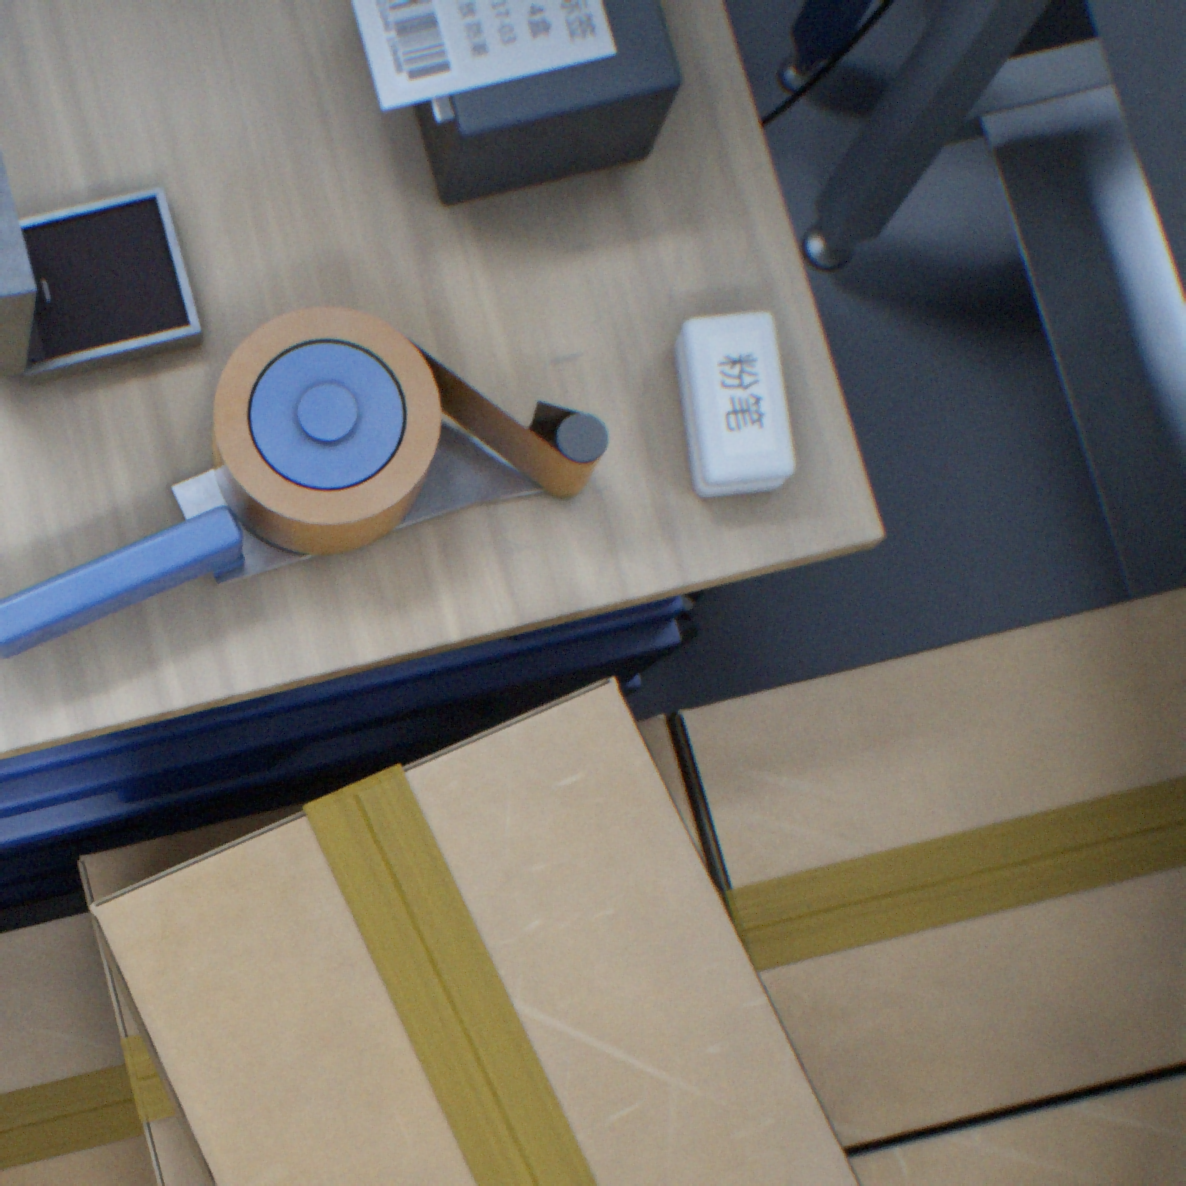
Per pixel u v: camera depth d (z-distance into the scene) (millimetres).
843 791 1148
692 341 1008
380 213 1047
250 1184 905
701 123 1052
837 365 1785
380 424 978
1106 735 1150
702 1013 912
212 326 1041
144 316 1027
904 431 1777
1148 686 1153
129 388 1037
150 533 1028
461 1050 912
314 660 1019
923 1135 1140
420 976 916
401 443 999
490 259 1044
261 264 1045
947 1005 1132
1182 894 1139
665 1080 909
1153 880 1140
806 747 1151
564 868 921
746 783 1148
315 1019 914
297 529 986
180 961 917
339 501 973
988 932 1137
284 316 985
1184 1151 1121
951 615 1757
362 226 1047
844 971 1135
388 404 979
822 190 1726
